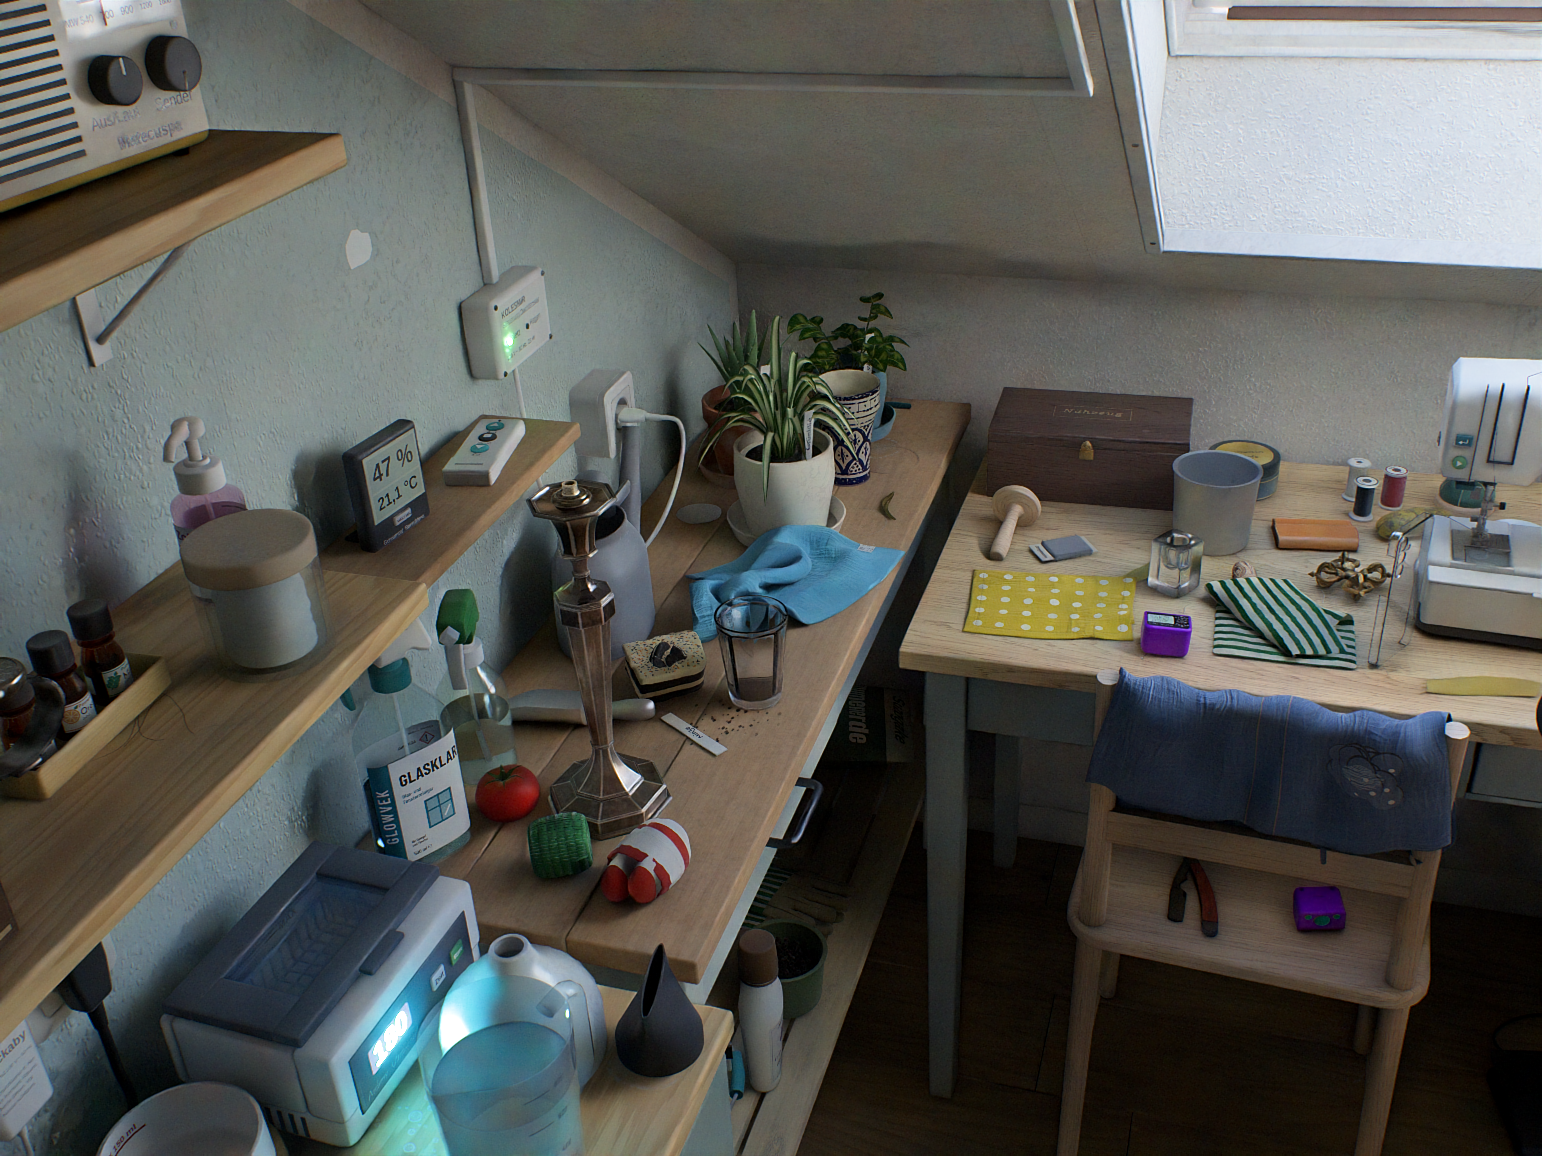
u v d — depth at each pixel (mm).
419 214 1373
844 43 1221
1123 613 1749
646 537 1878
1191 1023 2205
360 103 1265
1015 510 1938
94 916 773
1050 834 2563
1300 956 1690
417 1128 1094
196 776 870
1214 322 2059
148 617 1032
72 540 1004
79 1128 1074
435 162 1390
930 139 1469
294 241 1199
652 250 1913
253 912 1140
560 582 1531
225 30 1093
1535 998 2219
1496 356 1972
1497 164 1757
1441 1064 2121
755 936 1720
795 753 1472
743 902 1447
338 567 1252
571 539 1260
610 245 1787
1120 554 1892
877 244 1985
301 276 1213
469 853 1361
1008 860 2505
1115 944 1728
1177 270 1946
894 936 2388
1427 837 1496
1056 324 2125
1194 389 2113
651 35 1252
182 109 851
